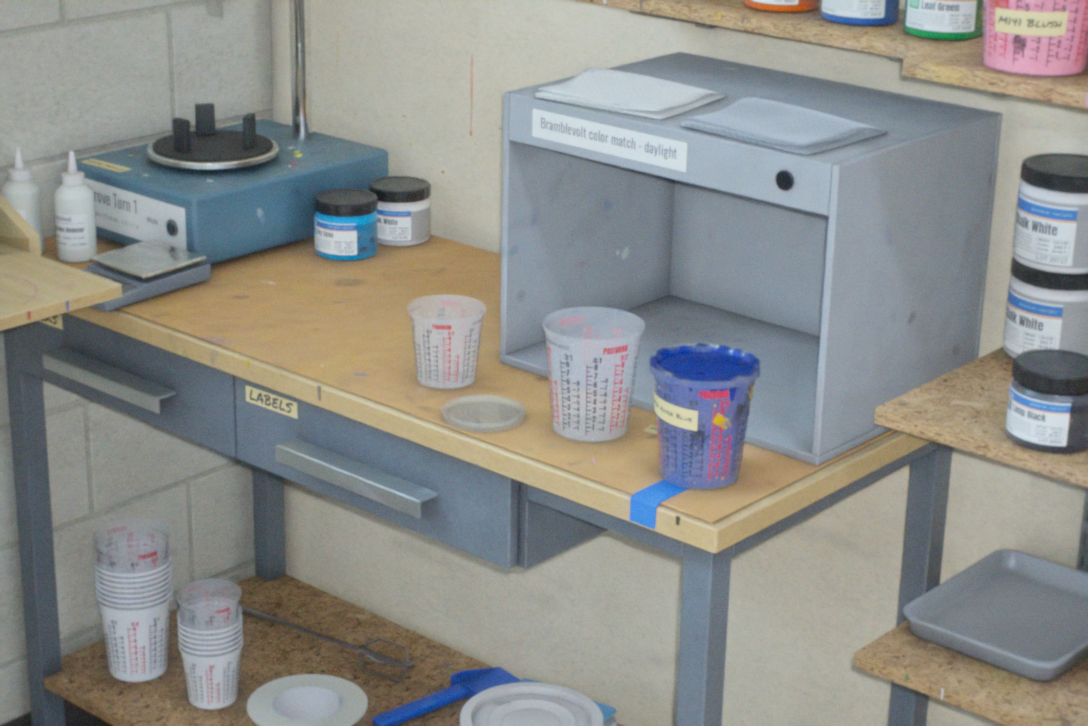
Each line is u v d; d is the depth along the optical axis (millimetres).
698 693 2401
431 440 2543
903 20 2581
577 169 2749
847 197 2338
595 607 3314
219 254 3078
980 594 2615
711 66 2781
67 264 3094
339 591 3733
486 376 2690
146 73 3303
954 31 2464
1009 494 2749
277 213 3146
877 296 2442
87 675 3362
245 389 2791
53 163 3210
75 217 3076
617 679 3321
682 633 2394
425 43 3252
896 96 2636
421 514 2618
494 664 3507
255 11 3442
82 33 3191
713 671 2398
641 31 2963
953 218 2535
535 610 3407
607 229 2830
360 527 3650
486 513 2538
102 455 3427
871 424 2506
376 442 2641
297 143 3320
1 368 3229
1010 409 2274
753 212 2843
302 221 3190
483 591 3480
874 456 2499
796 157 2344
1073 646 2490
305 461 2690
